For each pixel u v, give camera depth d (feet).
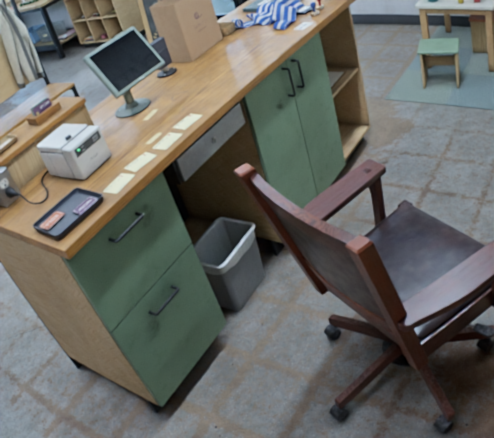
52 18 23.552
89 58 6.011
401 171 9.420
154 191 5.677
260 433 6.116
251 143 7.176
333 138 8.866
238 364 7.025
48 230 5.018
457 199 8.458
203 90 6.702
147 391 6.214
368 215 8.721
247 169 4.720
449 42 11.088
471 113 10.351
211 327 6.930
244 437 6.123
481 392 5.736
